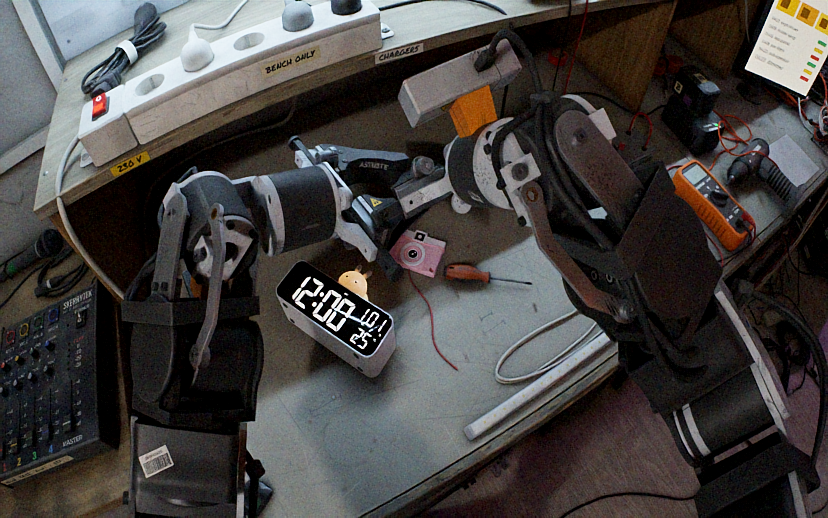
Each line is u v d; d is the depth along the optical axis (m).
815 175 0.858
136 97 0.411
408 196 0.324
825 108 0.954
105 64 0.507
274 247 0.312
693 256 0.218
